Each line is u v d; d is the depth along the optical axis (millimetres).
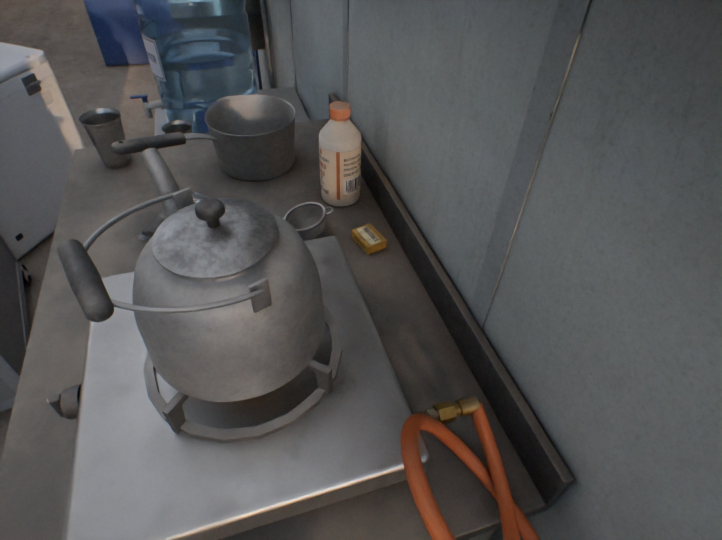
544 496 480
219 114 913
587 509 439
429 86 586
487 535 592
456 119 536
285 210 828
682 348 305
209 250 363
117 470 412
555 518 498
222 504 395
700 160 268
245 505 395
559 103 370
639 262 325
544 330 451
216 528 388
